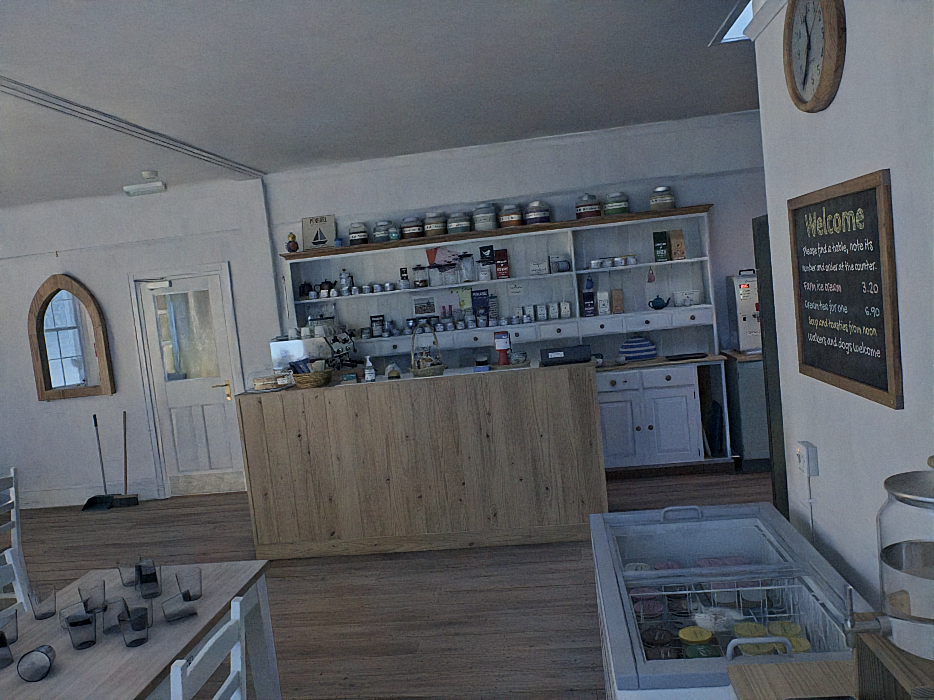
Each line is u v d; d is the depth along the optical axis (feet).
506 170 20.700
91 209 22.231
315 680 10.847
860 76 5.313
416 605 13.092
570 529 15.369
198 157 17.625
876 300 5.337
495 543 15.587
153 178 19.277
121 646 6.914
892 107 4.883
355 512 15.937
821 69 5.646
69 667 6.591
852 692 4.154
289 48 11.079
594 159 20.391
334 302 21.567
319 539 16.092
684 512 7.918
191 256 22.021
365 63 12.189
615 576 6.435
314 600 13.782
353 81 13.132
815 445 7.054
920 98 4.515
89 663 6.630
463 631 11.906
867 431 5.805
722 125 19.875
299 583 14.701
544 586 13.346
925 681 3.345
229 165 19.082
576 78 14.530
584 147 20.392
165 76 11.732
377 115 15.808
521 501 15.484
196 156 17.506
